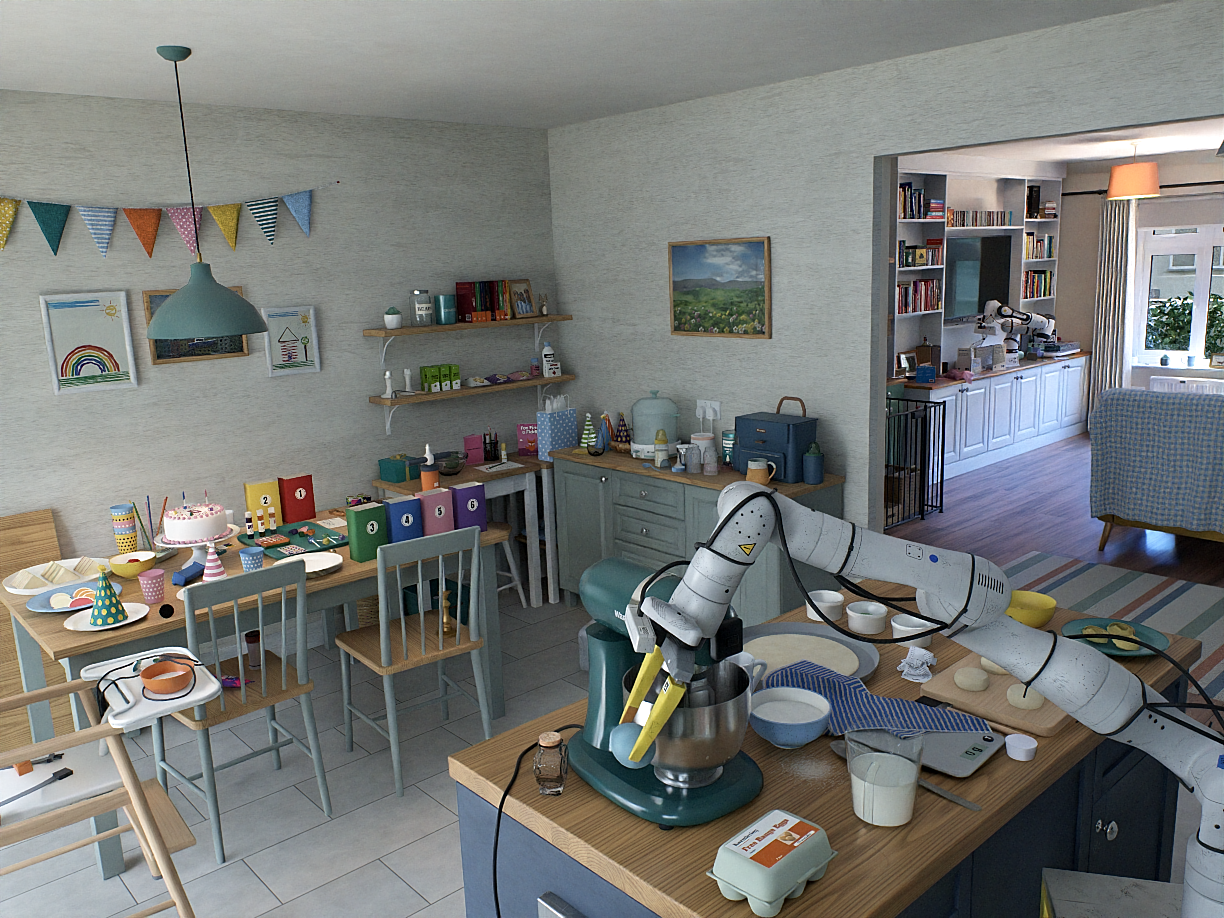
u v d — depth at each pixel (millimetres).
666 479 4278
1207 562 5306
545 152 5161
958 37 3291
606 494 4596
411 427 4829
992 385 7744
